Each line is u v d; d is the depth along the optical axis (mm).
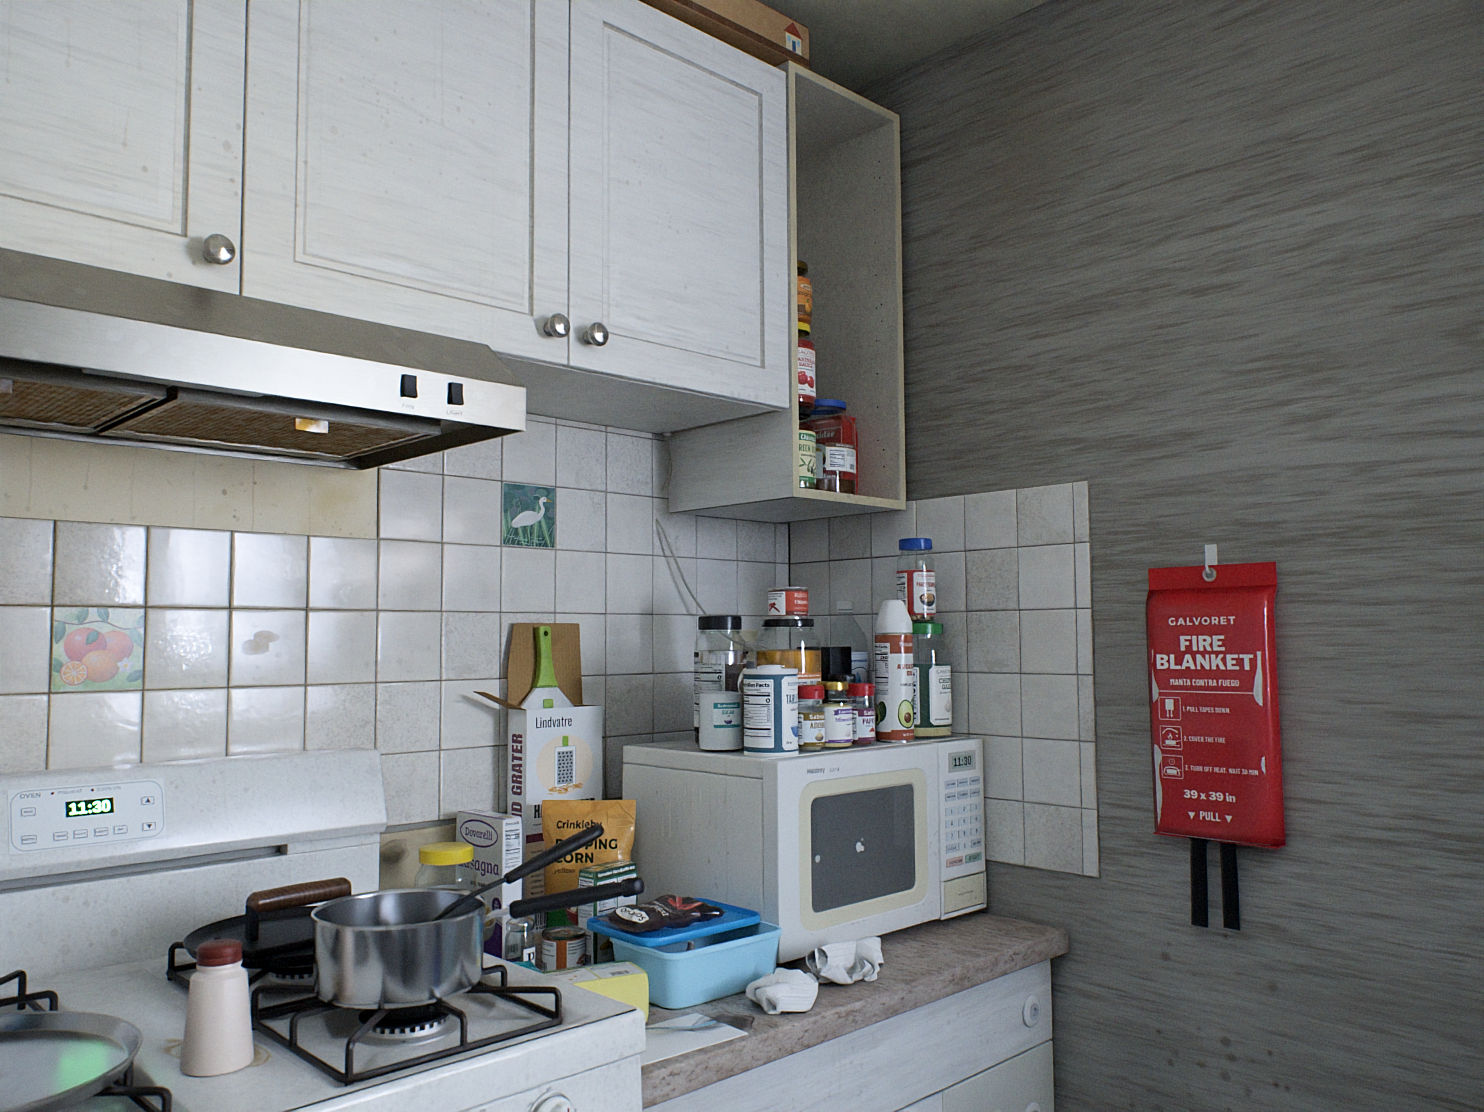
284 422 1397
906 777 1856
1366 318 1607
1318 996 1614
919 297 2176
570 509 2002
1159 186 1837
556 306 1609
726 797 1723
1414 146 1572
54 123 1182
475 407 1375
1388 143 1596
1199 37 1800
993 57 2078
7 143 1151
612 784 2032
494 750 1871
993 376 2049
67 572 1453
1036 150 2004
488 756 1862
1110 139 1903
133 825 1391
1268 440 1697
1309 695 1640
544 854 1268
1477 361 1507
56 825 1337
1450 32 1546
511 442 1924
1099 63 1923
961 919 1954
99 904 1369
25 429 1431
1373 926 1567
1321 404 1645
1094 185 1920
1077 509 1909
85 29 1207
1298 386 1669
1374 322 1599
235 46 1315
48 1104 851
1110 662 1863
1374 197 1606
